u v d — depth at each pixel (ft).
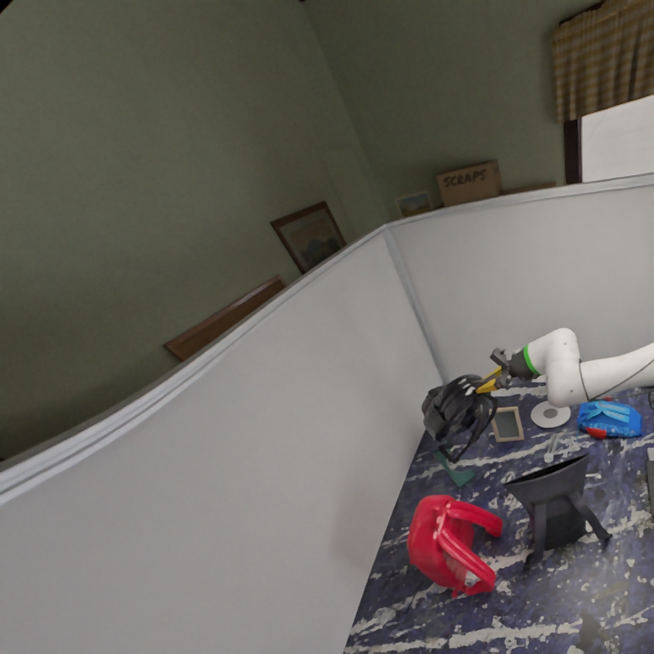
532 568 3.611
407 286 4.539
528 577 3.554
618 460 4.315
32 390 2.723
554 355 2.740
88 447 1.461
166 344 3.443
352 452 3.637
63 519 1.457
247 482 2.330
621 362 2.481
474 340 5.323
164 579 1.783
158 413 1.756
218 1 4.184
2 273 2.649
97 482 1.541
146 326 3.322
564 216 3.599
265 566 2.467
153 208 3.411
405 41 5.354
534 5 4.903
